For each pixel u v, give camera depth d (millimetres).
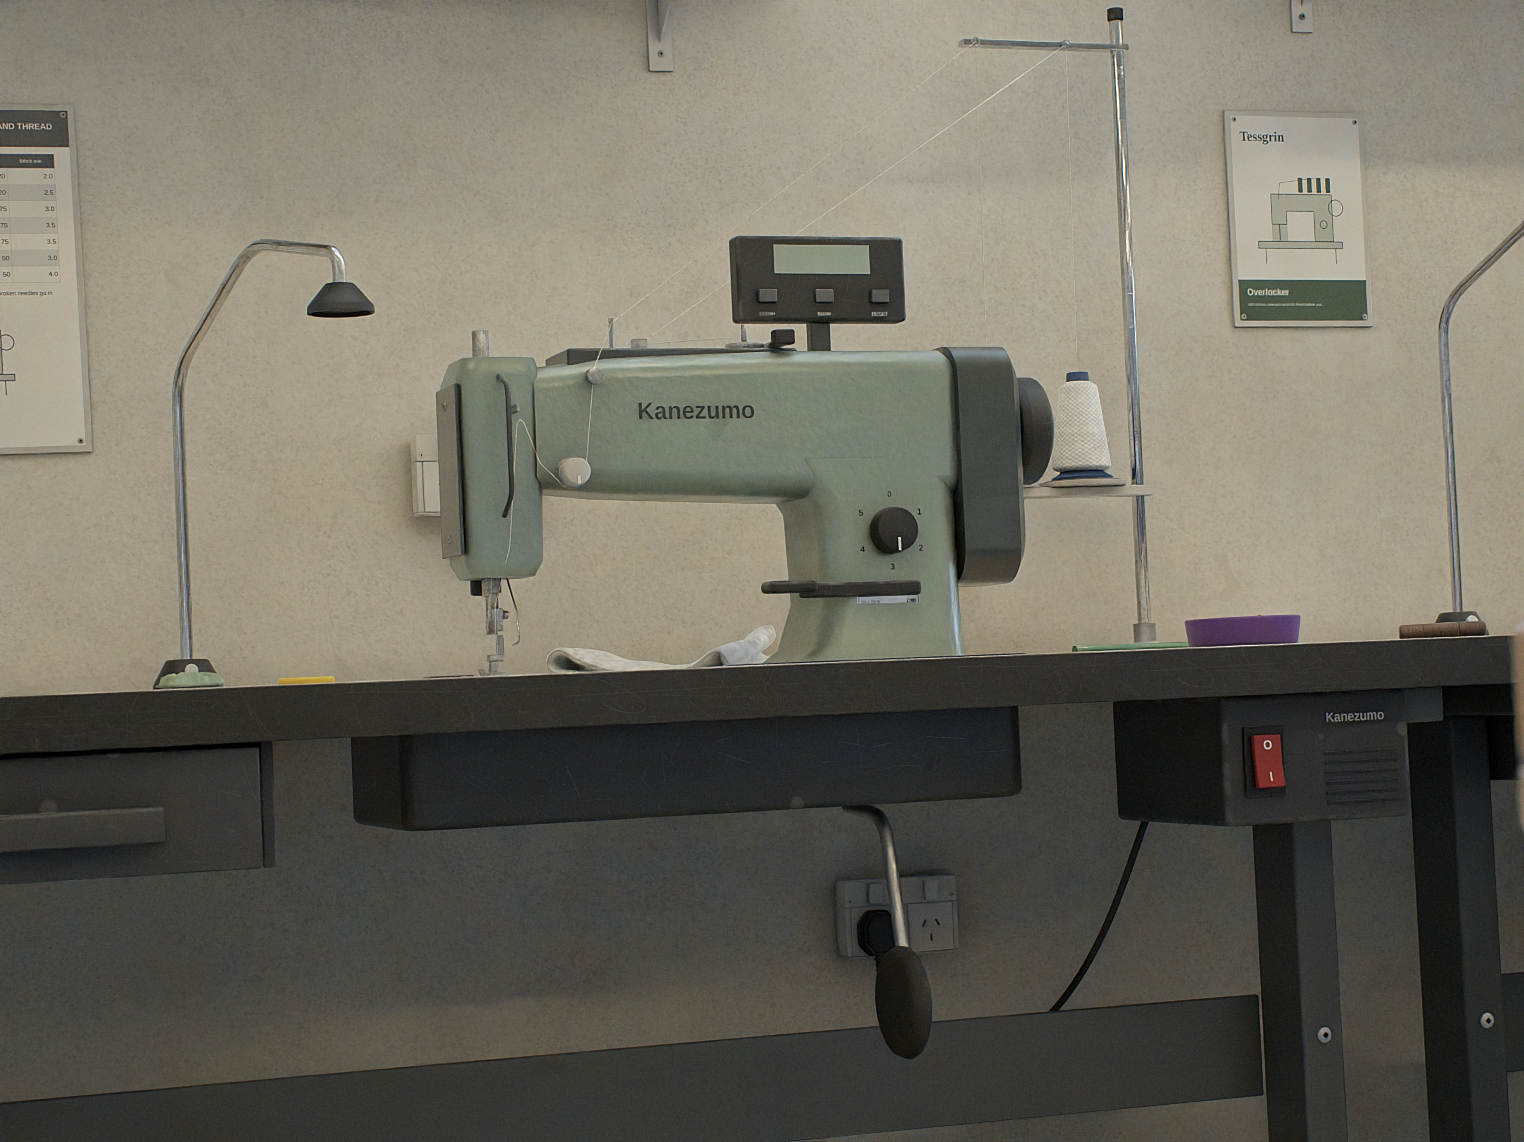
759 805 2262
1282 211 2974
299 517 2628
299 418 2632
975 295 2861
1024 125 2888
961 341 2853
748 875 2750
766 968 2751
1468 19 3065
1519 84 3082
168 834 1999
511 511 2266
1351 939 2960
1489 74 3070
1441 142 3046
